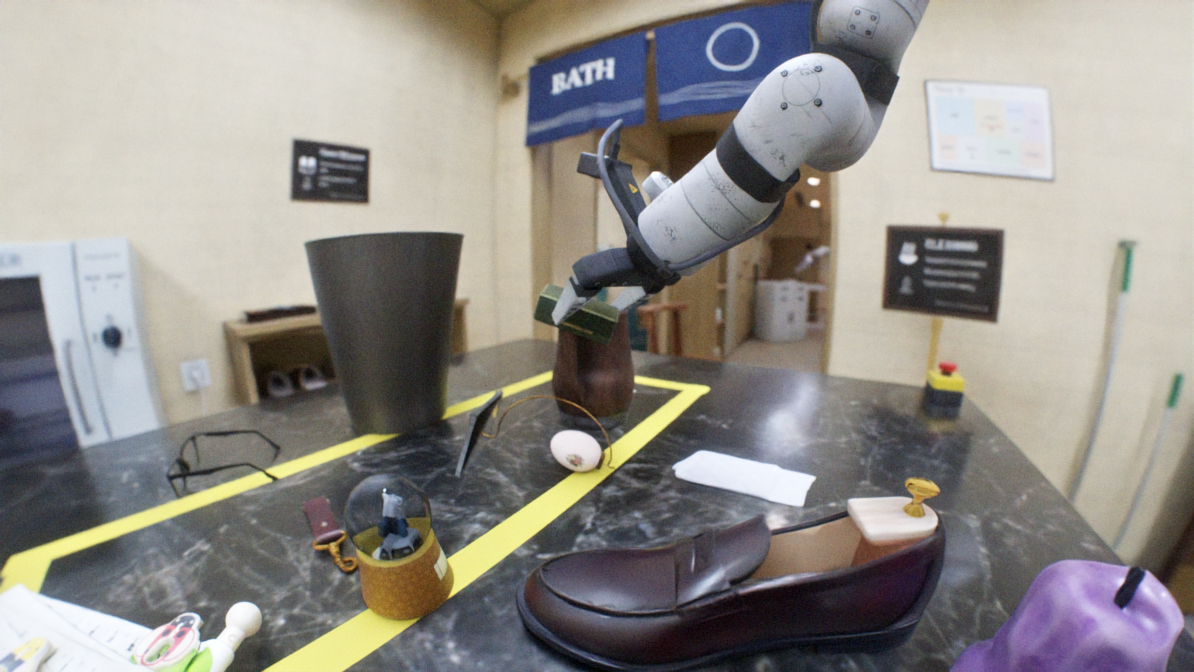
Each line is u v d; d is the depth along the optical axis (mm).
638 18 1301
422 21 1273
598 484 424
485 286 1878
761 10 1008
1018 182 787
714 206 279
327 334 497
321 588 230
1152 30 424
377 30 1119
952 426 515
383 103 1236
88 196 489
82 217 486
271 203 960
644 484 424
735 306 4669
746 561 196
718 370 911
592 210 2639
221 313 868
